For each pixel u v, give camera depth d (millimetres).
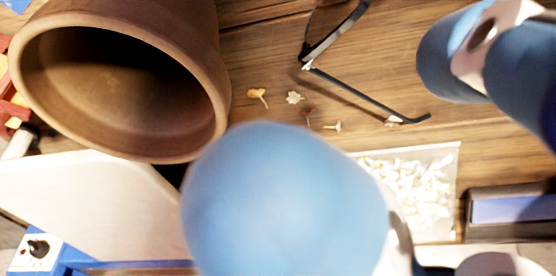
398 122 353
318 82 321
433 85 87
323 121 361
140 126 262
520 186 411
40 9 179
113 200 366
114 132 255
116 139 254
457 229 519
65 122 235
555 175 399
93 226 424
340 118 356
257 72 318
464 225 508
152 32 171
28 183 352
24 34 176
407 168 382
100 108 252
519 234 507
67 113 237
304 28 279
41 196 373
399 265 53
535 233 500
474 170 405
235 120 372
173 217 385
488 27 66
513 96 55
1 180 352
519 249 538
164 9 183
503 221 458
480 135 358
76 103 242
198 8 222
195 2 222
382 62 298
